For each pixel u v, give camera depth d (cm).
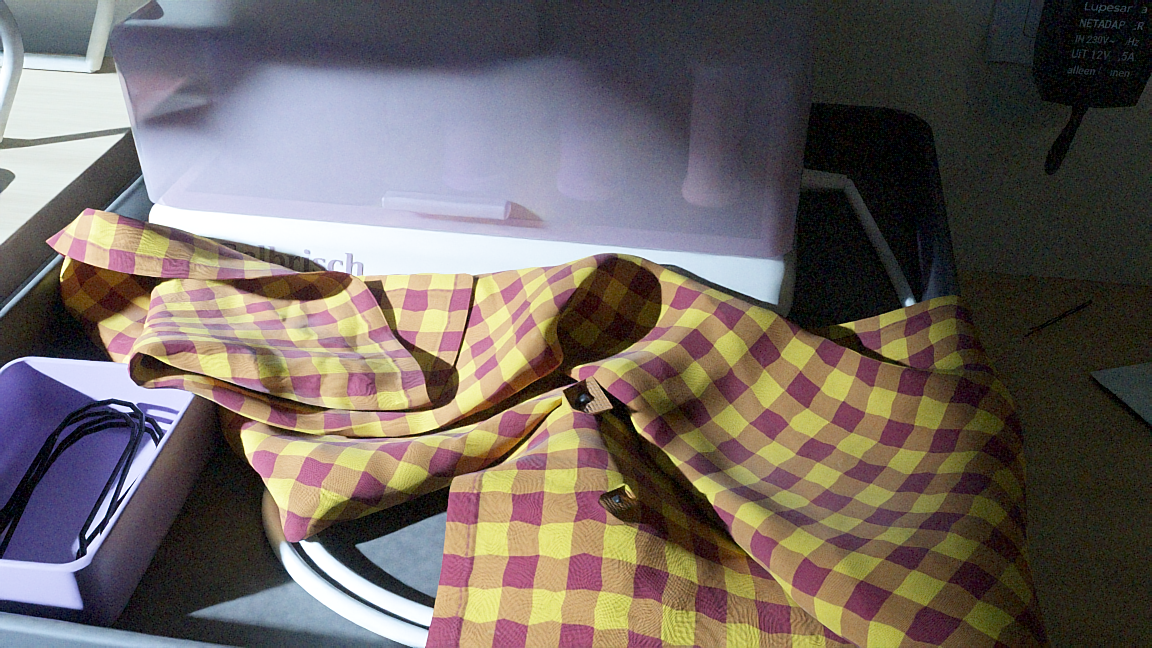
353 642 33.6
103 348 43.6
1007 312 57.2
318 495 35.9
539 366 39.4
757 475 37.4
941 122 57.5
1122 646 40.3
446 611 33.3
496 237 45.0
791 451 38.5
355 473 36.4
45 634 29.9
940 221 46.9
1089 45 49.6
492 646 32.5
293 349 40.6
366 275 45.5
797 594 32.7
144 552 35.4
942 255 44.8
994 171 58.5
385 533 37.2
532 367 39.3
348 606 34.0
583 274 40.9
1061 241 60.1
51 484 38.8
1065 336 55.5
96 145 53.3
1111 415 50.6
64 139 53.8
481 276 44.3
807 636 32.9
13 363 40.0
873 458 37.6
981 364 38.5
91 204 51.9
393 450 37.1
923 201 50.6
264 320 43.4
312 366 39.1
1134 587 42.5
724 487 35.9
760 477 37.3
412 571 35.9
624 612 32.5
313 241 46.1
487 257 45.1
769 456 38.3
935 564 31.4
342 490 36.1
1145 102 55.1
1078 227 59.4
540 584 33.2
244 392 38.8
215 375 38.2
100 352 44.5
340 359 40.0
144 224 43.0
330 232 46.0
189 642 29.5
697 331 40.4
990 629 29.5
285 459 36.8
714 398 39.6
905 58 56.0
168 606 34.8
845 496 36.1
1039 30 52.4
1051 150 48.5
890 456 37.4
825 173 52.8
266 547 36.7
